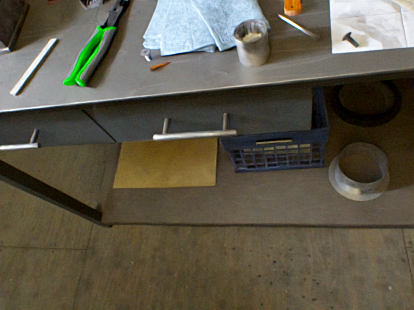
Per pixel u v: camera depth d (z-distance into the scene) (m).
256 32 0.423
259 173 1.225
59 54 0.557
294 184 1.170
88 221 1.435
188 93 0.446
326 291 1.072
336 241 1.133
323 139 0.990
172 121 0.593
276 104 0.521
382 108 1.216
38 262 1.406
